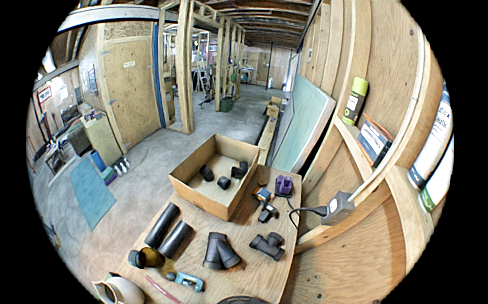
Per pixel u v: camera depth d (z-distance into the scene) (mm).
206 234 416
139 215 987
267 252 338
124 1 493
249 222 477
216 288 237
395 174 115
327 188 546
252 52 5873
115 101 1296
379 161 187
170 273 237
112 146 1423
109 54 872
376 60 231
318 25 938
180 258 312
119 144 1544
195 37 4567
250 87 6113
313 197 679
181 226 380
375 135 205
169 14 1305
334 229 284
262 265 323
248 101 4154
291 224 466
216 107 3195
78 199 721
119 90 1302
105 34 625
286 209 531
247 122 2889
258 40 4743
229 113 3224
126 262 213
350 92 398
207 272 287
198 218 469
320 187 634
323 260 284
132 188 1234
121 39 917
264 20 2117
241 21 2356
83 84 1419
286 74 5991
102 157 1248
